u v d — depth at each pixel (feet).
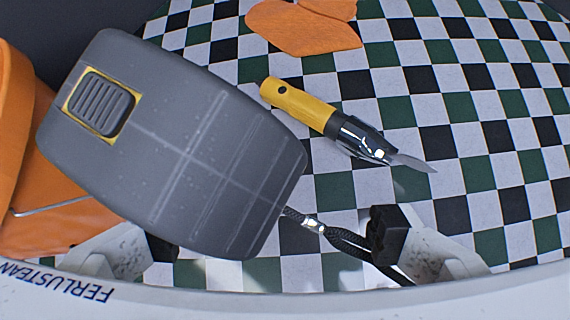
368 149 1.122
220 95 0.181
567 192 1.051
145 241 0.280
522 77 1.261
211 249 0.189
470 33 1.383
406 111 1.303
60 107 0.176
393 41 1.429
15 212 0.583
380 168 1.245
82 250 0.219
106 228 1.096
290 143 0.218
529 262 1.004
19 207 0.618
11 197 0.560
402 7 1.493
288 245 1.206
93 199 0.958
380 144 1.127
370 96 1.352
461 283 0.174
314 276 1.152
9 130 0.542
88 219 0.954
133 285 0.168
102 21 1.502
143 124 0.167
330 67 1.430
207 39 1.612
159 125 0.168
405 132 1.275
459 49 1.362
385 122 1.303
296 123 1.365
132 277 0.269
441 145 1.231
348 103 1.357
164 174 0.168
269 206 0.223
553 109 1.181
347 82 1.391
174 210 0.171
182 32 1.668
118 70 0.173
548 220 1.037
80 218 0.906
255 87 1.457
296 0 1.609
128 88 0.179
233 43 1.570
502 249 1.048
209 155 0.178
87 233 0.985
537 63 1.269
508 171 1.141
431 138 1.248
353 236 0.358
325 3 1.507
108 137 0.168
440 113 1.275
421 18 1.453
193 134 0.174
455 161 1.199
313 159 1.301
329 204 1.233
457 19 1.422
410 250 0.282
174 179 0.172
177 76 0.173
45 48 1.290
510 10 1.398
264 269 1.190
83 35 1.453
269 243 1.220
